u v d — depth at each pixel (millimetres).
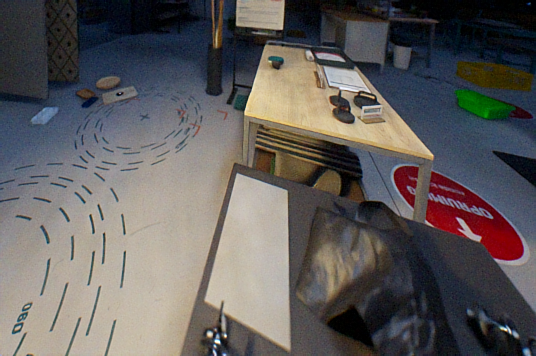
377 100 1071
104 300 902
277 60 1401
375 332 339
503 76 2904
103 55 3824
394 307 363
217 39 2589
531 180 1512
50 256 1040
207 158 1643
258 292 443
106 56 3778
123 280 963
